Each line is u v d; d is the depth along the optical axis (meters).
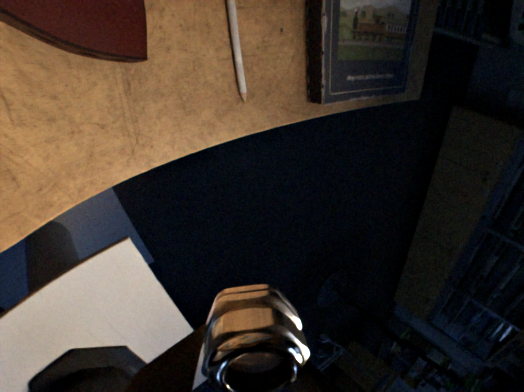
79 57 0.128
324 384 0.134
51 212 0.177
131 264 0.336
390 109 1.474
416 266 3.307
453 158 2.149
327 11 0.220
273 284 1.679
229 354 0.106
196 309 1.293
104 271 0.309
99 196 0.668
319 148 1.275
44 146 0.143
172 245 0.991
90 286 0.303
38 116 0.130
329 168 1.423
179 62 0.185
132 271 0.343
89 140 0.170
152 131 0.210
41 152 0.144
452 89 1.822
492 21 0.933
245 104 0.263
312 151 1.254
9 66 0.112
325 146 1.296
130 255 0.328
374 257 2.698
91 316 0.325
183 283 1.141
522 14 0.782
